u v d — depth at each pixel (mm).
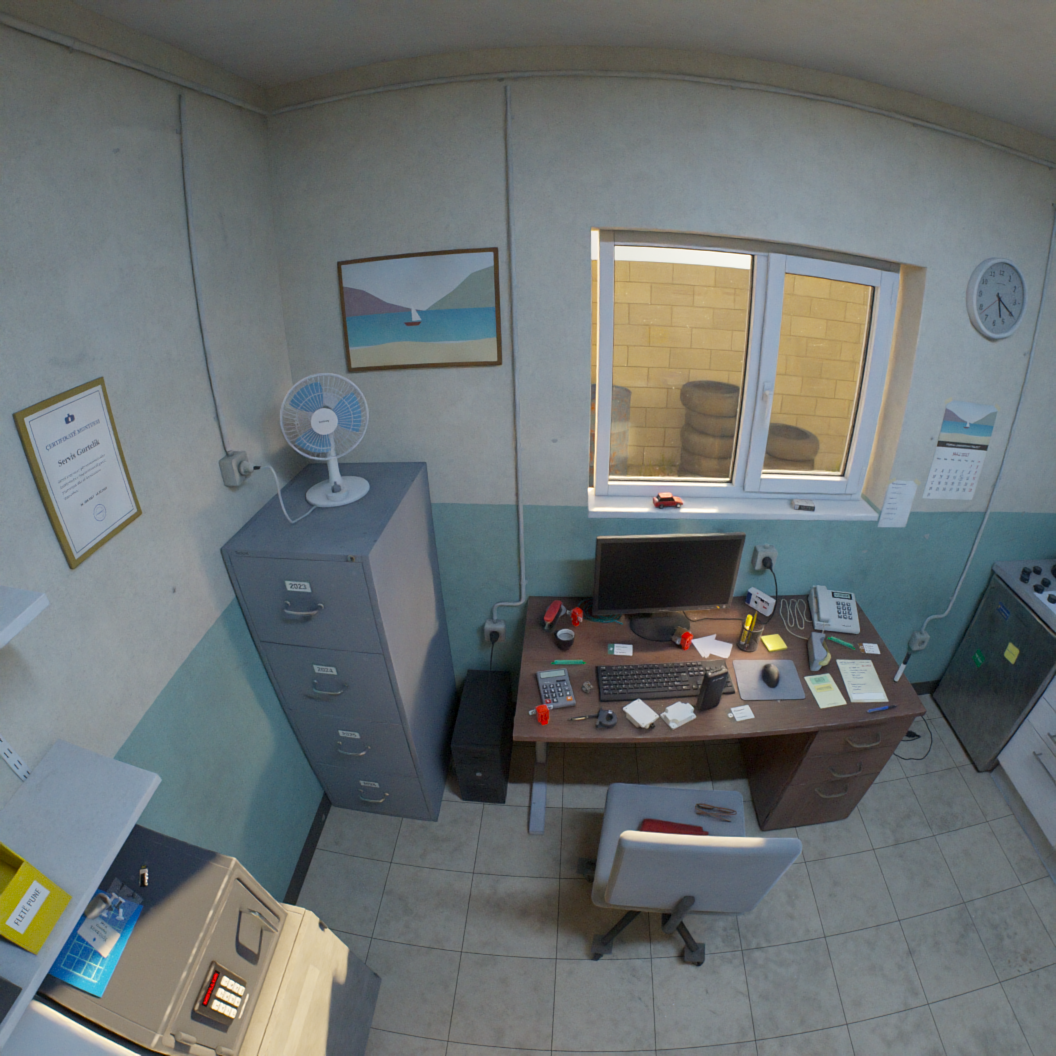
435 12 912
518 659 2228
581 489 1830
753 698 1500
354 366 1660
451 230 1451
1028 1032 780
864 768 1509
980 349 1422
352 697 1540
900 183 1214
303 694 1562
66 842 515
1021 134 1031
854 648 1648
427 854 1745
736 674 1603
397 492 1600
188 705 1130
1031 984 896
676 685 1566
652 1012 1158
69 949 508
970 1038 831
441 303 1548
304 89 1230
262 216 1378
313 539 1349
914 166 1176
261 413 1526
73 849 508
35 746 641
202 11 692
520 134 1297
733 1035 1047
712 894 963
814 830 1695
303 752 1743
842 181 1249
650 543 1678
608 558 1704
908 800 1711
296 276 1536
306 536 1364
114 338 869
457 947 1400
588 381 1650
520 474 1798
